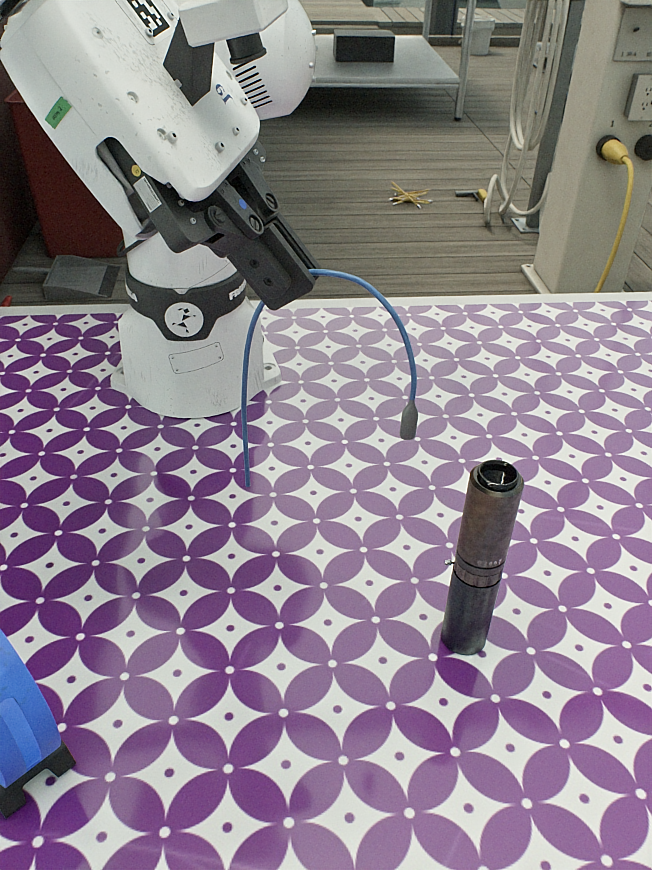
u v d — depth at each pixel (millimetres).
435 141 3989
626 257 2446
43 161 2507
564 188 2389
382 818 455
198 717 506
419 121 4295
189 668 537
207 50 337
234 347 765
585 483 707
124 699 516
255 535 644
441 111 4481
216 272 707
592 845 444
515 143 2875
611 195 2310
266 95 602
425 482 703
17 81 318
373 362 870
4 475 700
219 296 718
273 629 565
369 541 641
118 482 695
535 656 551
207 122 347
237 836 445
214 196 356
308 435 757
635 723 509
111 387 819
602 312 980
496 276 2687
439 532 651
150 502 674
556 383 843
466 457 734
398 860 436
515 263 2779
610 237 2397
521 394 824
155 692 521
